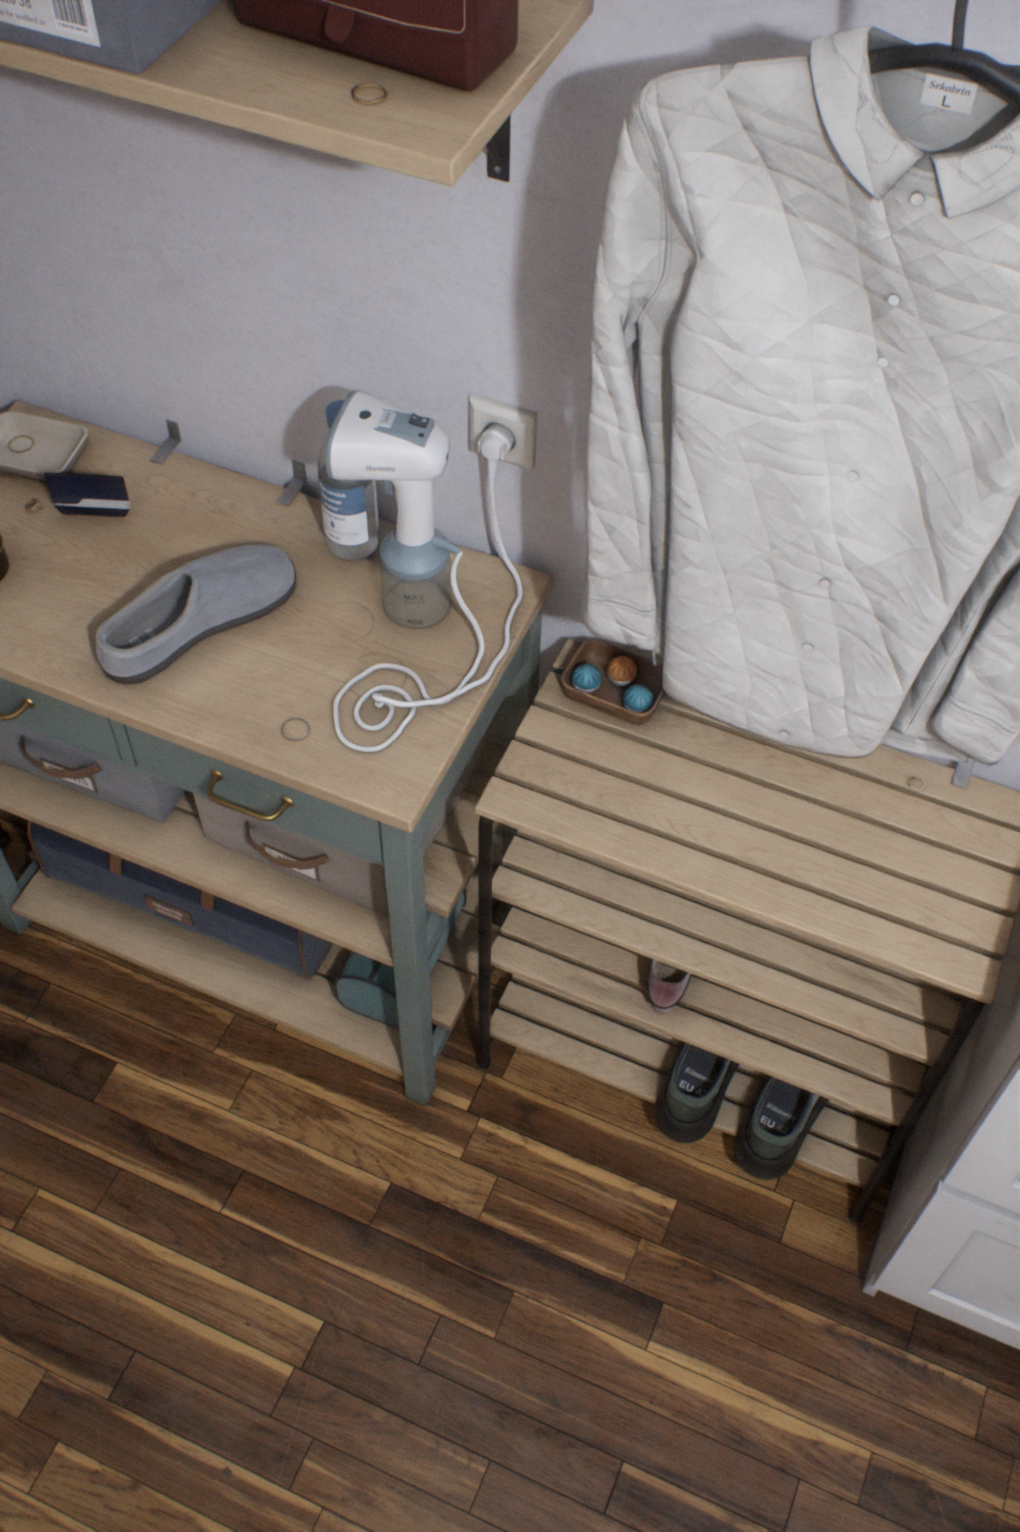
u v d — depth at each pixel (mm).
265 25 1248
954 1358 2100
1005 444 1225
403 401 1791
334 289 1703
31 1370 2070
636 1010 2079
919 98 1075
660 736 1859
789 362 1259
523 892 1973
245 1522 1962
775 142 1119
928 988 1913
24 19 1221
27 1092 2312
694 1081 2218
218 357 1866
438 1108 2308
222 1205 2212
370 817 1685
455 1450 2018
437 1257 2172
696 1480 2001
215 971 2346
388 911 1868
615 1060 2279
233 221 1688
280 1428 2031
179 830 2094
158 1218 2199
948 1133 1836
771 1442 2031
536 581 1875
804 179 1142
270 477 1999
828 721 1557
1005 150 1041
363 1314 2123
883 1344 2110
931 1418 2053
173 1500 1977
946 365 1213
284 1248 2176
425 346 1711
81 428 1999
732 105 1105
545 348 1641
